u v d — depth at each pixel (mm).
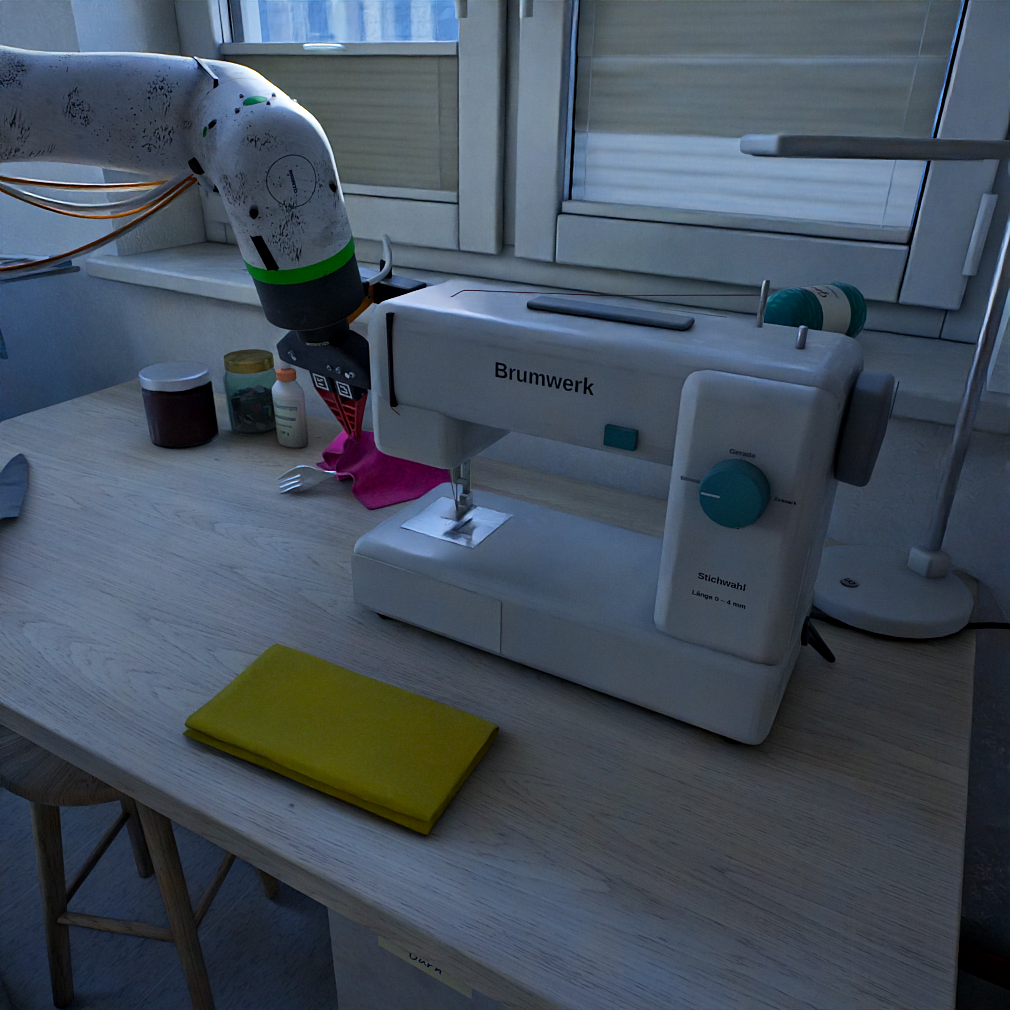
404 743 568
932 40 826
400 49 1085
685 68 948
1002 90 796
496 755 579
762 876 494
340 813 530
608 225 1036
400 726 583
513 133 1072
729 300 1021
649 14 943
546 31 981
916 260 887
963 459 727
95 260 1244
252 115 663
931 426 802
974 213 846
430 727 583
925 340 923
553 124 1020
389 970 535
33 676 645
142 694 629
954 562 841
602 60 989
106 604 737
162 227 1330
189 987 1096
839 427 503
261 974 1208
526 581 640
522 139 1047
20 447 1049
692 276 1010
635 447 543
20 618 715
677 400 519
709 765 575
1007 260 657
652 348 522
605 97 1004
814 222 927
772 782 562
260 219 703
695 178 992
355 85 1144
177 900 1044
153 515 891
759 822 530
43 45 1177
